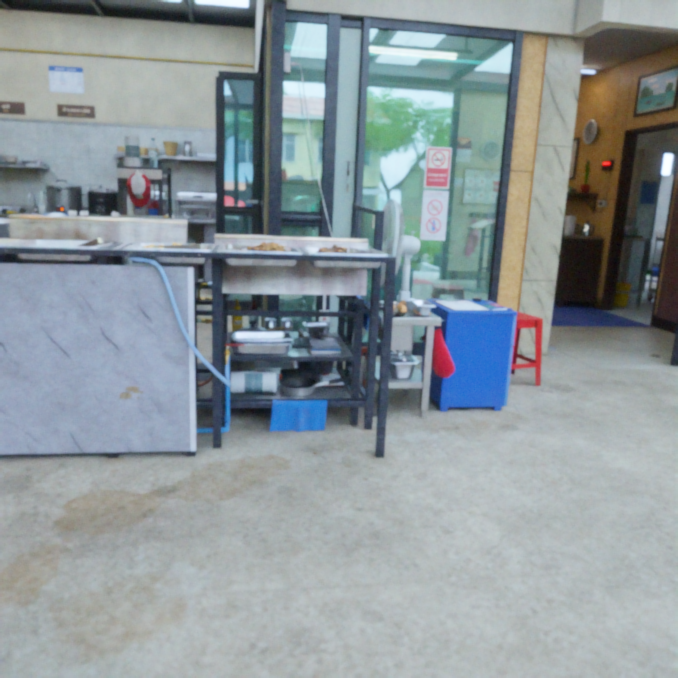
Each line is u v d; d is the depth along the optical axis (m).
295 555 1.941
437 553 1.984
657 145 8.454
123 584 1.759
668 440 3.058
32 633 1.546
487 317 3.254
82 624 1.587
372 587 1.794
